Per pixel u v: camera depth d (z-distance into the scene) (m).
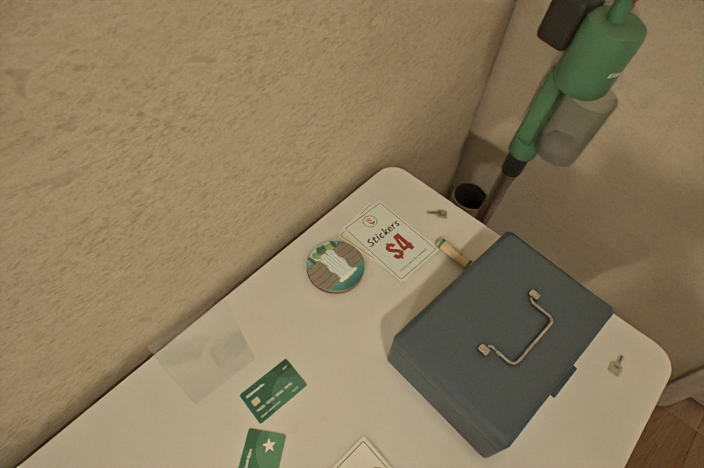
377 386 0.669
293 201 0.759
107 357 0.626
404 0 0.654
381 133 0.858
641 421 0.663
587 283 1.326
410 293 0.757
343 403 0.653
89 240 0.479
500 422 0.560
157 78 0.425
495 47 1.039
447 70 0.914
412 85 0.836
